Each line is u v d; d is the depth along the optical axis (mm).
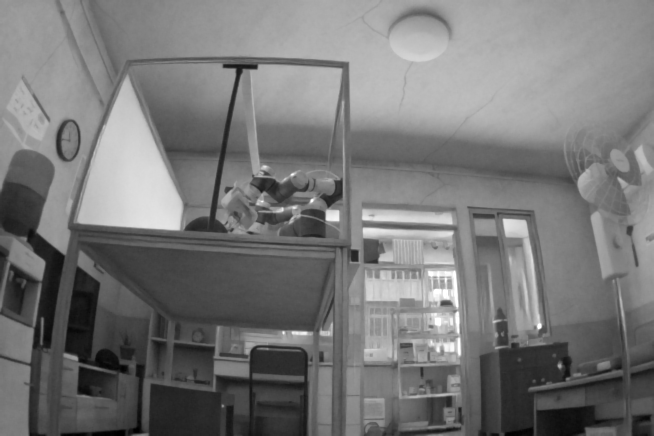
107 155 1264
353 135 3708
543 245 3827
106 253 1190
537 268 3775
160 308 1796
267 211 1792
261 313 1854
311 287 1431
